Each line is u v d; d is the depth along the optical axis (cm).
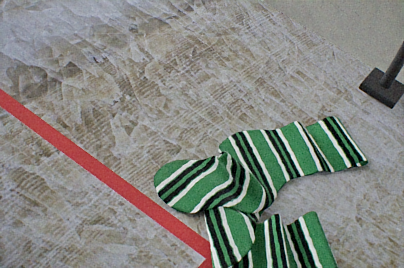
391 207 94.5
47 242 76.3
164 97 97.3
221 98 100.4
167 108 96.0
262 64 108.5
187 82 100.8
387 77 109.6
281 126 99.8
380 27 213.5
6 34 97.4
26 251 74.8
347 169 97.3
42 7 103.6
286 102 103.7
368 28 215.8
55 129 87.8
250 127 97.8
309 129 100.5
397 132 105.9
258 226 85.5
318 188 93.2
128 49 102.3
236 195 87.8
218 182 88.0
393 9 208.6
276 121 100.2
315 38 117.3
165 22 109.2
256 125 98.5
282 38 114.7
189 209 84.3
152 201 84.1
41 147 85.2
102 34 103.1
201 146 92.7
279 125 99.8
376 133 104.4
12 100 89.2
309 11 224.0
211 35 110.1
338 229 89.1
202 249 81.2
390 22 211.0
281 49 112.6
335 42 224.2
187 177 87.7
